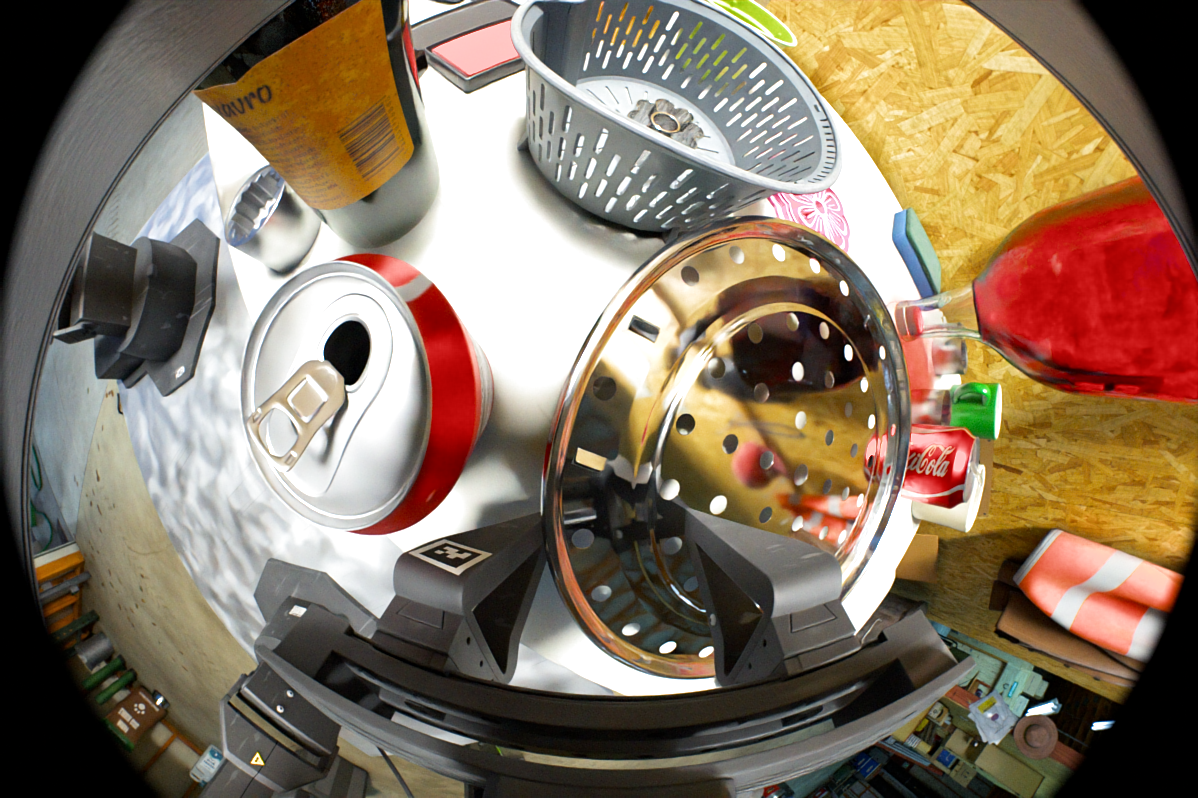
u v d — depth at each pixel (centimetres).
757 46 11.5
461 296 15.9
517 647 8.6
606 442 12.4
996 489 32.2
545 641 16.7
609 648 11.3
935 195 23.4
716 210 14.4
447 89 15.0
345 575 21.2
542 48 11.1
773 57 11.6
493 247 16.3
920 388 27.0
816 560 6.3
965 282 26.5
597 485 12.3
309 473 5.0
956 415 28.2
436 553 7.2
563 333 17.2
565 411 10.9
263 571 17.2
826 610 5.3
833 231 21.2
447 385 6.2
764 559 7.1
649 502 12.9
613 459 12.5
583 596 12.1
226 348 17.6
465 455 6.9
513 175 16.4
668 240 18.1
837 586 5.6
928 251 24.4
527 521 11.3
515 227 16.5
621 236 17.9
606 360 12.4
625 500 12.6
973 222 19.9
